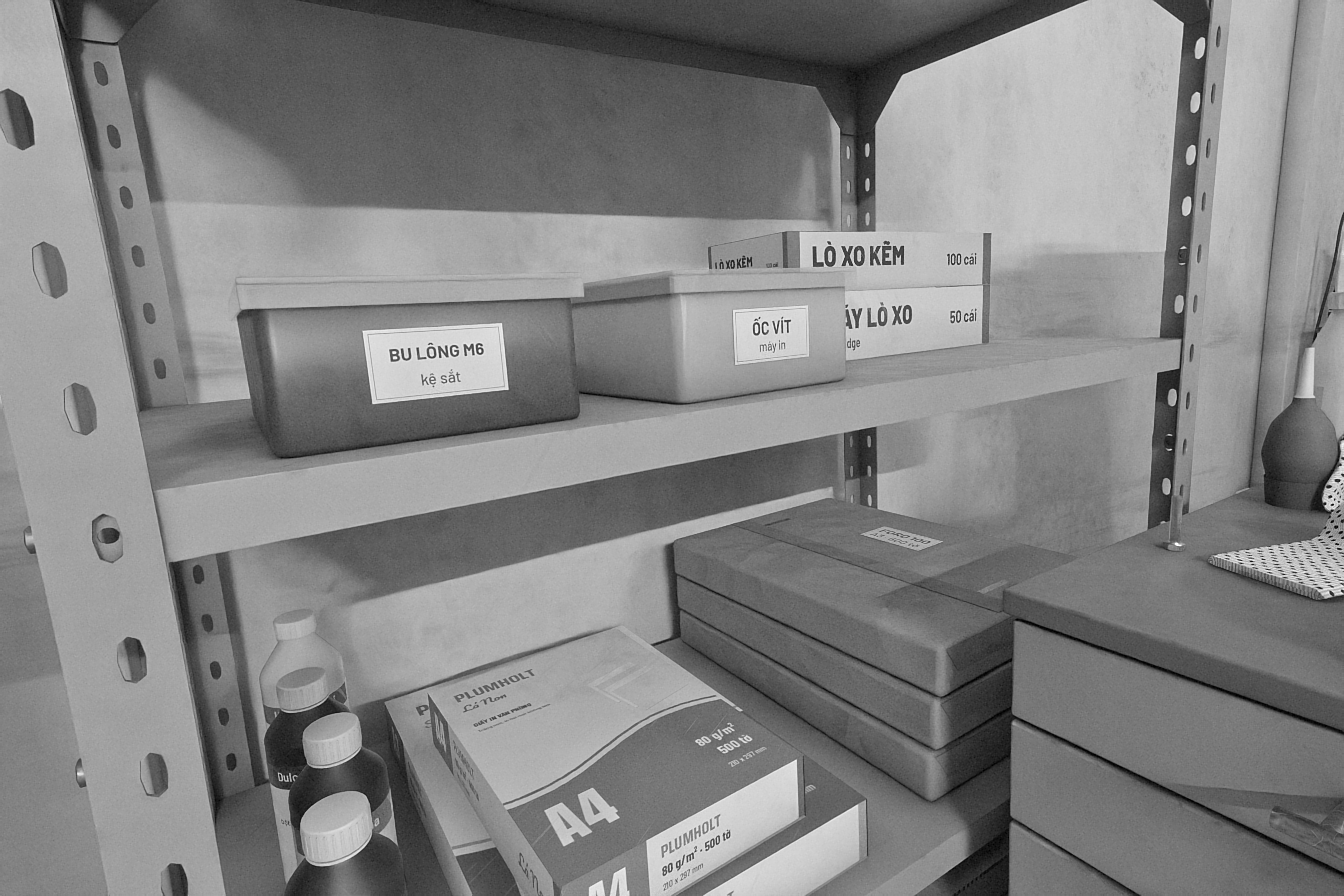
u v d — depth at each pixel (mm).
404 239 799
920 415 529
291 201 737
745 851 537
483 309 375
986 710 676
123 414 272
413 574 848
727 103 1008
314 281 756
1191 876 456
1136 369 692
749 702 836
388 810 514
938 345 806
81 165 258
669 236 983
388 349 352
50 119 252
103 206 623
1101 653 481
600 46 846
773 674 822
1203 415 1946
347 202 764
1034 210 1429
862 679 702
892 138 1192
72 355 262
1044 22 1372
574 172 897
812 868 559
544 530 933
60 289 635
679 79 963
